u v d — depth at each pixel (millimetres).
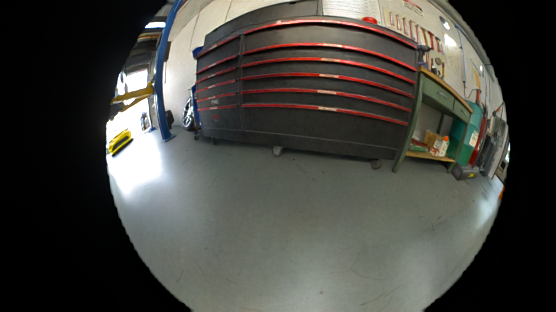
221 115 772
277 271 242
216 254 226
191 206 379
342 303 110
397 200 548
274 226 431
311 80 584
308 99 636
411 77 438
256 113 723
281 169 816
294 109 676
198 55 517
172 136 1161
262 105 660
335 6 614
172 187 416
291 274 238
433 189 554
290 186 675
